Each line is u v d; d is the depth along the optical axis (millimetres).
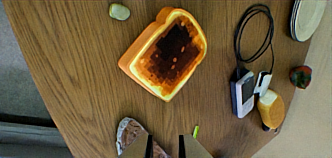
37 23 165
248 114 616
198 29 286
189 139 99
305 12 454
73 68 224
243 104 495
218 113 503
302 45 593
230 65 421
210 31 329
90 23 204
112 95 287
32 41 173
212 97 448
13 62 660
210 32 331
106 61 249
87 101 265
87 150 312
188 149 91
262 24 403
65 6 174
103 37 225
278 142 1058
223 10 316
